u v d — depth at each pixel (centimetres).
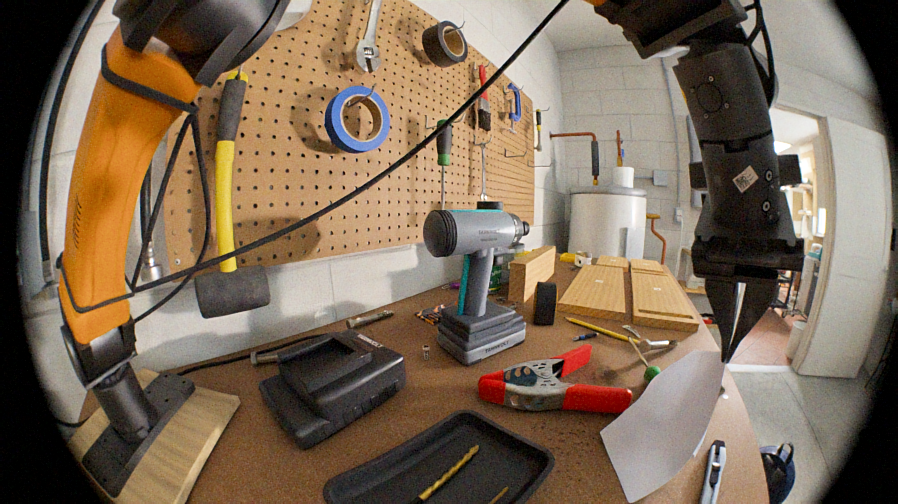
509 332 35.3
